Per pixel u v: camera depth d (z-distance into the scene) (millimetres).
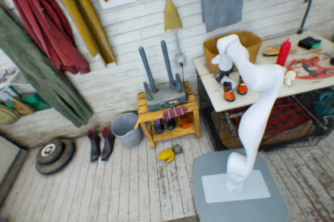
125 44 1278
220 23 1132
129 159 1611
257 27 1311
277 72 559
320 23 1360
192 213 1210
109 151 1680
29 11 922
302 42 1207
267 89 585
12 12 1049
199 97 1705
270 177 997
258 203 922
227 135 1489
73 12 973
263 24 1302
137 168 1531
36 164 1677
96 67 1371
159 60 1399
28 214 1439
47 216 1396
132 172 1514
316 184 1182
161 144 1654
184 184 1356
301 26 1217
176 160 1509
